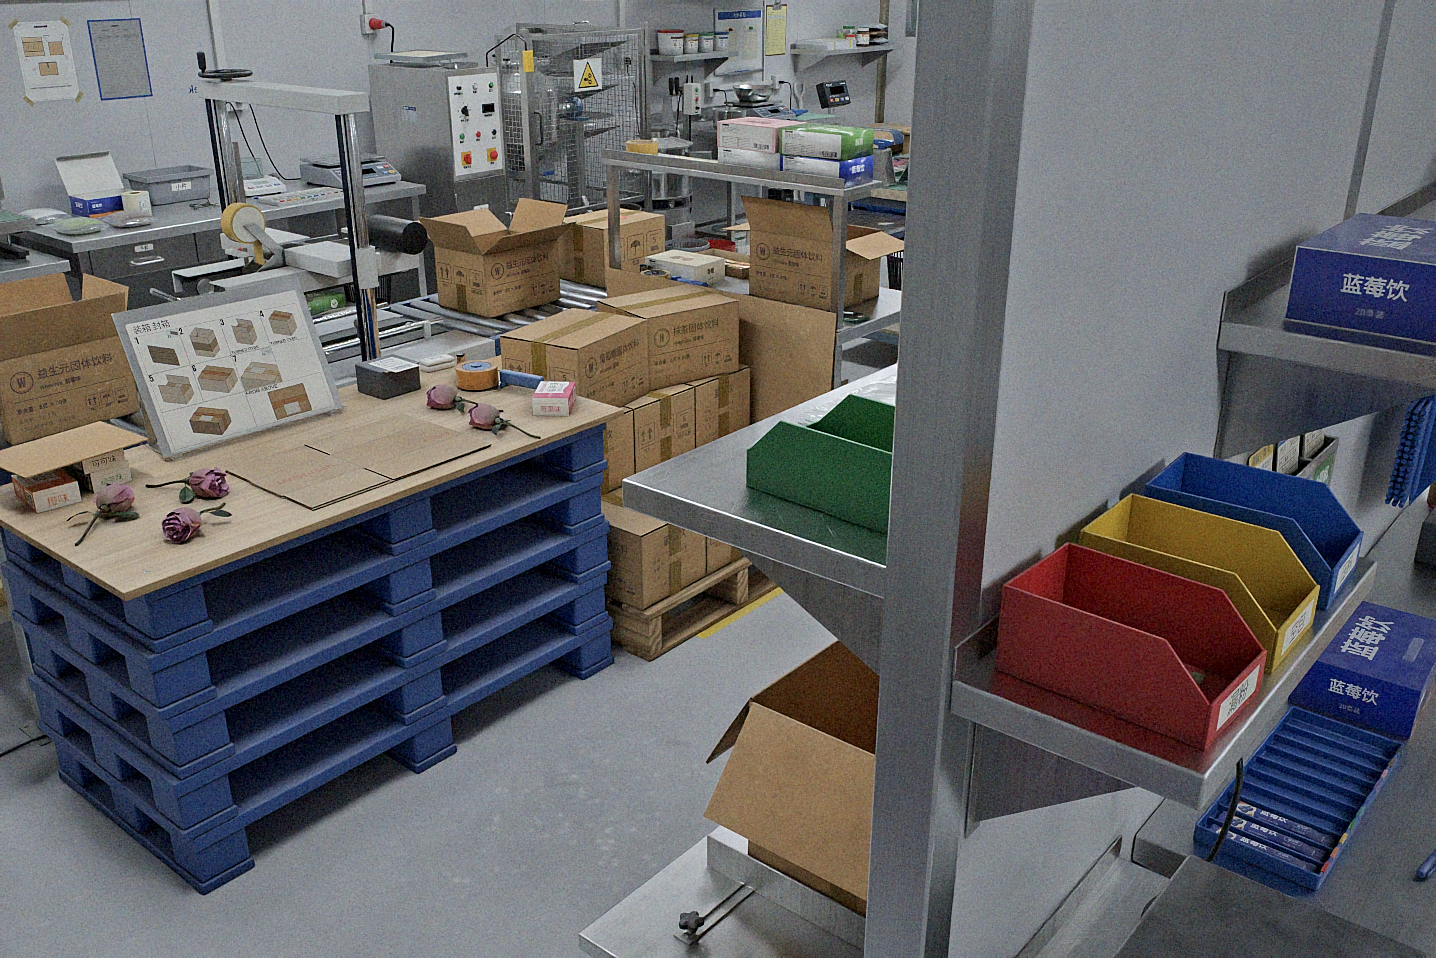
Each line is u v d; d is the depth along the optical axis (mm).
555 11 6990
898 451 949
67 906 2559
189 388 2893
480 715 3202
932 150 857
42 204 5177
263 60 5757
